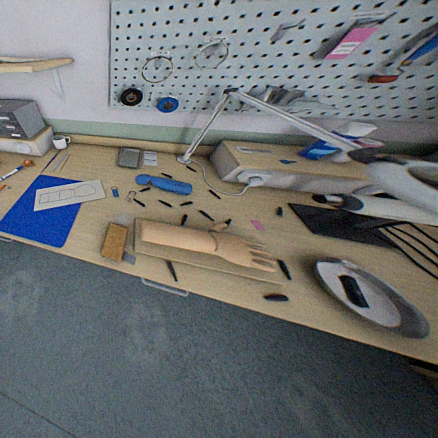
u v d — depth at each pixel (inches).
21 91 31.29
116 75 23.49
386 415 22.92
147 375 26.58
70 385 26.13
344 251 17.26
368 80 16.75
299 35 15.87
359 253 17.04
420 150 22.38
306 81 18.67
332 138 12.76
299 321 13.19
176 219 21.25
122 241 18.33
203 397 24.72
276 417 23.16
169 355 28.18
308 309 13.74
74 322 32.08
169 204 22.86
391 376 25.49
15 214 22.91
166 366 27.23
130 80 23.58
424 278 15.10
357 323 12.96
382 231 18.80
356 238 17.98
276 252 17.47
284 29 15.74
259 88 20.40
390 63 16.41
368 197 15.64
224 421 23.09
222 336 29.70
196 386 25.53
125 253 18.02
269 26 15.87
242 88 20.87
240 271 15.80
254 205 22.48
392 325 12.55
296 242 18.22
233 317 31.66
